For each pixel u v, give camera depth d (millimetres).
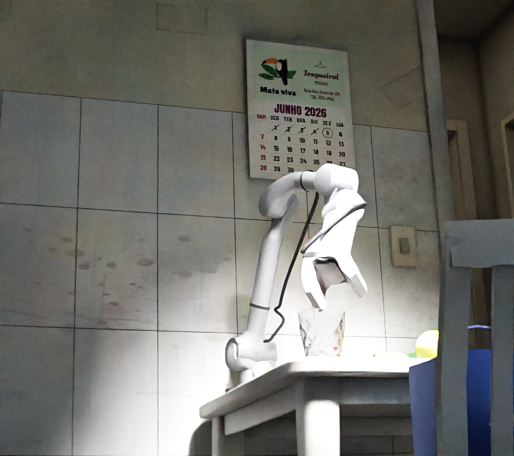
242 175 2482
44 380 2171
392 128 2666
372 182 2593
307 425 1603
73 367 2200
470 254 1353
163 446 2207
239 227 2434
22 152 2321
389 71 2723
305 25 2685
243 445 2144
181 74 2518
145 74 2487
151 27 2535
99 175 2364
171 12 2567
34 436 2126
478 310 4002
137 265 2322
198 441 2235
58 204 2309
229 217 2434
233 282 2384
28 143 2333
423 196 2628
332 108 2611
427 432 1490
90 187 2347
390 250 2545
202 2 2606
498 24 4266
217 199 2440
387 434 2296
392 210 2585
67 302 2243
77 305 2248
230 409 2049
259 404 1901
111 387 2213
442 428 1318
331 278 1843
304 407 1618
